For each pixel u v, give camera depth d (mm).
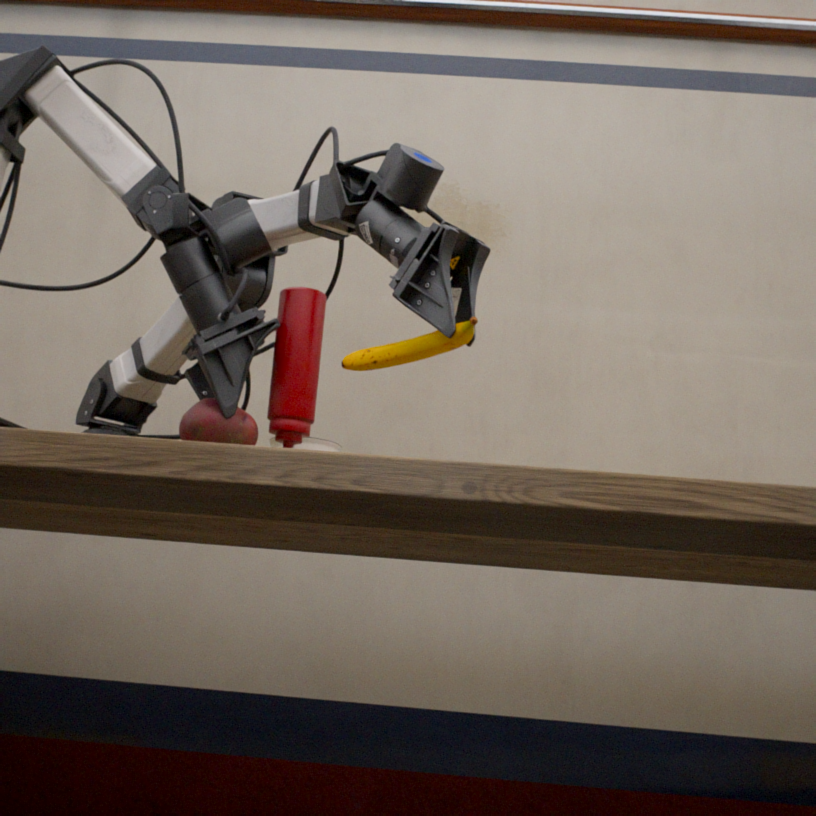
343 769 3158
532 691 3121
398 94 3133
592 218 3107
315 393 2467
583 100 3135
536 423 3083
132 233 3103
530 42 3151
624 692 3122
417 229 2423
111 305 3094
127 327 3090
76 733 3155
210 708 3136
